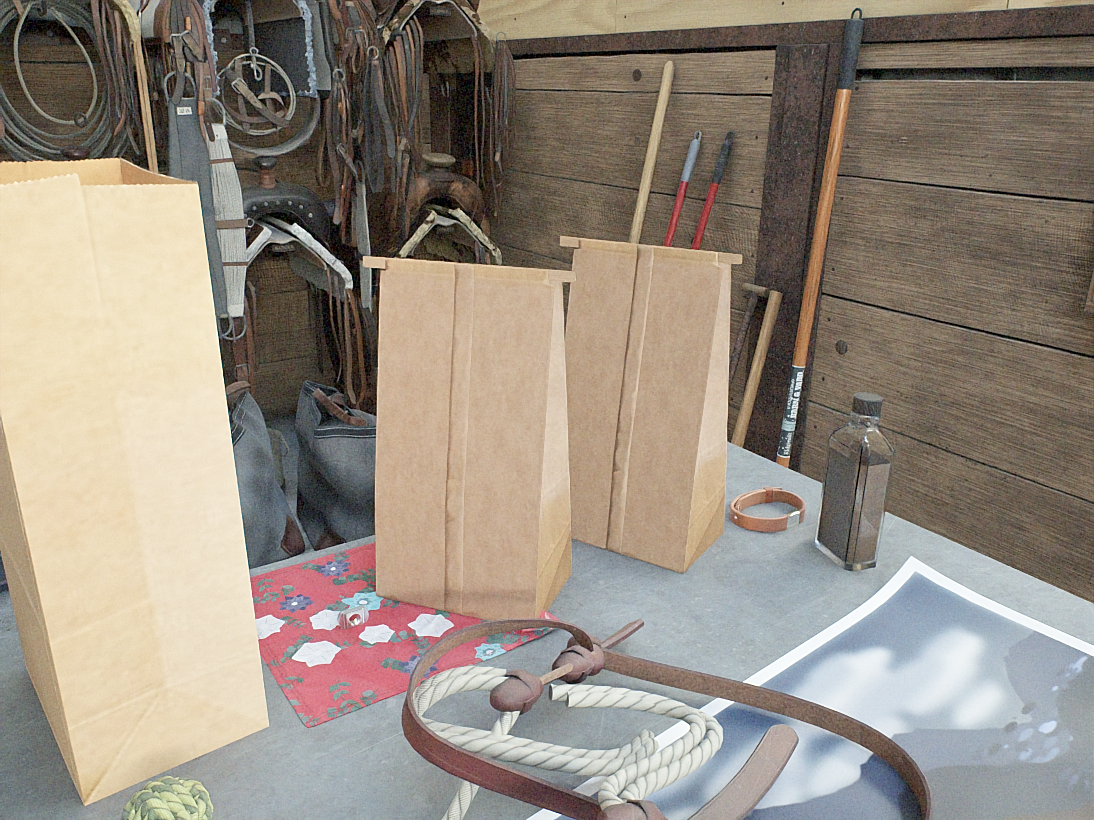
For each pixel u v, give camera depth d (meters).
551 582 0.648
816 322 2.222
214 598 0.486
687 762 0.442
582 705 0.494
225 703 0.510
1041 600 0.674
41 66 2.882
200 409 0.452
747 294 2.403
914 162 1.926
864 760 0.508
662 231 2.637
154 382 0.436
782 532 0.772
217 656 0.498
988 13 1.734
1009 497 1.888
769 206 2.277
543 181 3.099
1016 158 1.745
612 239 2.842
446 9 2.893
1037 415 1.806
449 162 3.039
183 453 0.454
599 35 2.702
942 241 1.906
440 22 3.061
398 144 2.856
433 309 0.600
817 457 2.307
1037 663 0.595
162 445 0.447
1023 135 1.726
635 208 2.508
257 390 3.614
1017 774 0.500
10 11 2.362
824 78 2.068
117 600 0.453
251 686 0.515
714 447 0.719
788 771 0.499
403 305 0.606
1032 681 0.579
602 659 0.560
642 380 0.692
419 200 2.939
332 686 0.564
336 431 2.454
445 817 0.441
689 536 0.697
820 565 0.719
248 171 3.133
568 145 2.942
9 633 2.227
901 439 2.085
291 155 3.414
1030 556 1.874
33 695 0.553
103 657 0.455
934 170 1.891
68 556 0.428
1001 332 1.836
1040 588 0.690
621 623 0.637
